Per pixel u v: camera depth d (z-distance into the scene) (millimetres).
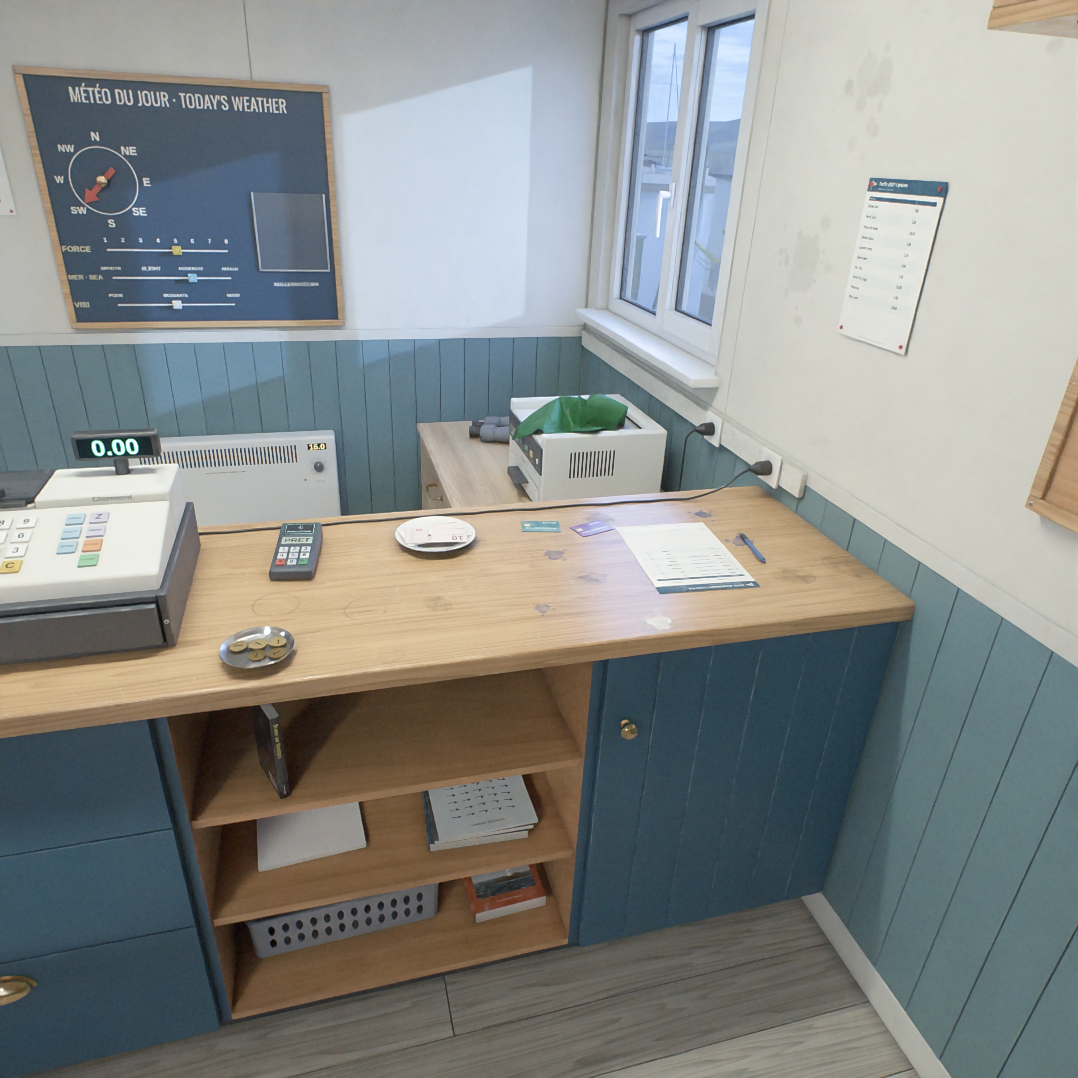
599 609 1412
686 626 1372
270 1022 1625
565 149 2845
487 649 1284
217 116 2501
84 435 1352
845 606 1457
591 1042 1615
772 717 1536
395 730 1539
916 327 1424
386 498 3264
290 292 2791
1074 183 1110
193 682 1174
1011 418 1244
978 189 1268
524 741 1526
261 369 2901
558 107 2776
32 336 2653
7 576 1175
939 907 1485
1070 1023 1227
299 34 2481
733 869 1724
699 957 1797
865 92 1501
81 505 1318
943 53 1314
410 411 3124
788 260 1787
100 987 1381
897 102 1423
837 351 1646
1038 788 1248
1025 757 1267
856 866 1724
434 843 1574
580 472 2249
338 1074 1539
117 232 2569
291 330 2870
